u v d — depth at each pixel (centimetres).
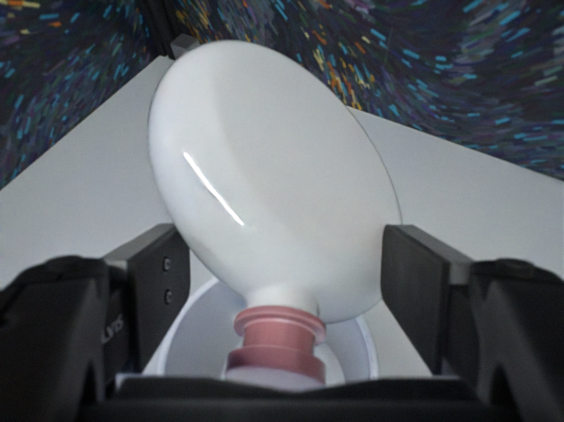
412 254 7.8
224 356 36.4
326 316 9.3
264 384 7.9
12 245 48.7
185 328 25.4
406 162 52.2
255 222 8.1
